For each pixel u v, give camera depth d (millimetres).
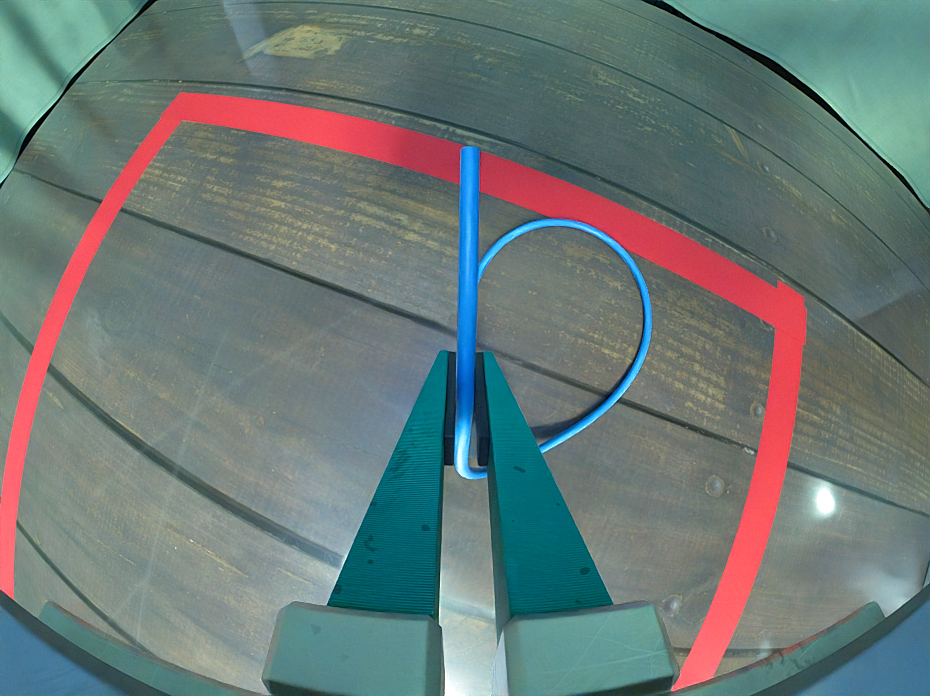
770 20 261
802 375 214
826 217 253
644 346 205
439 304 206
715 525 189
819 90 305
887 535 190
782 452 201
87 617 140
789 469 199
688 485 193
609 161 238
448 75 247
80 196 208
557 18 279
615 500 189
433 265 211
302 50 250
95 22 222
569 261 218
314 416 189
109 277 196
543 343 206
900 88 207
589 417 194
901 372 226
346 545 175
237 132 226
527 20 274
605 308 213
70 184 211
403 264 210
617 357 207
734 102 274
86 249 199
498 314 207
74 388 177
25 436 163
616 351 208
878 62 209
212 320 195
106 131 225
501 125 238
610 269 219
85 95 238
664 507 190
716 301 220
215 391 187
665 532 187
